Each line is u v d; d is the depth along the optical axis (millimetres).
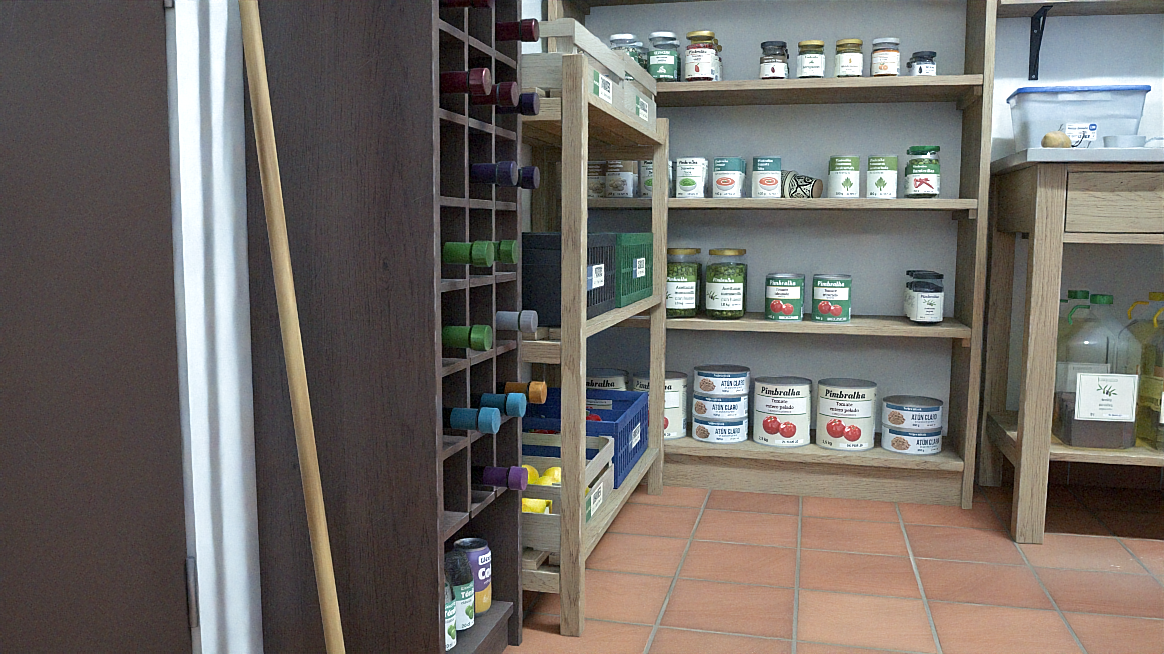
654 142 2281
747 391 2535
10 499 871
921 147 2286
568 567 1580
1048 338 2009
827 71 2600
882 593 1785
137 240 1032
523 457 2055
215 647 1177
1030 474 2047
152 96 1046
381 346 1183
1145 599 1743
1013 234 2453
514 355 1499
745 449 2455
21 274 877
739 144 2681
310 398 1217
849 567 1924
